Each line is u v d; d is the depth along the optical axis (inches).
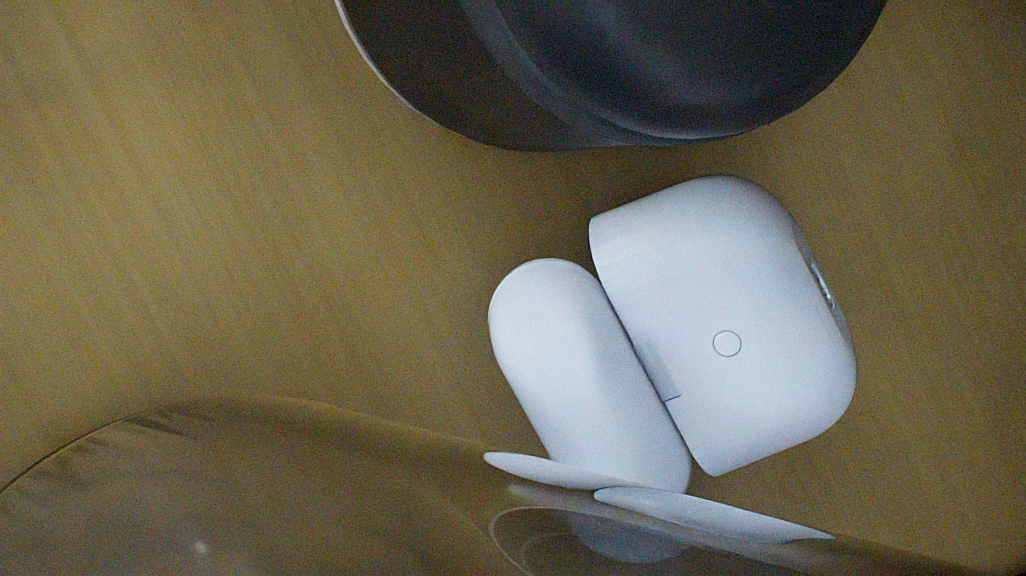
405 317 14.81
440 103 14.19
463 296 15.00
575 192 15.36
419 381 14.87
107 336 13.89
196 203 14.12
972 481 17.03
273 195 14.35
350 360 14.64
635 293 14.75
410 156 14.78
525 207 15.19
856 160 16.42
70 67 13.71
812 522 16.37
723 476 16.00
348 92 14.56
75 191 13.76
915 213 16.69
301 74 14.41
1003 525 17.19
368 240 14.67
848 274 16.43
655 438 14.80
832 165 16.33
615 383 14.63
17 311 13.62
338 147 14.54
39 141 13.64
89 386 13.84
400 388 14.81
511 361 14.69
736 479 16.05
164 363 14.06
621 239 14.77
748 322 14.69
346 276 14.60
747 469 16.09
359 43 14.42
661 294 14.72
